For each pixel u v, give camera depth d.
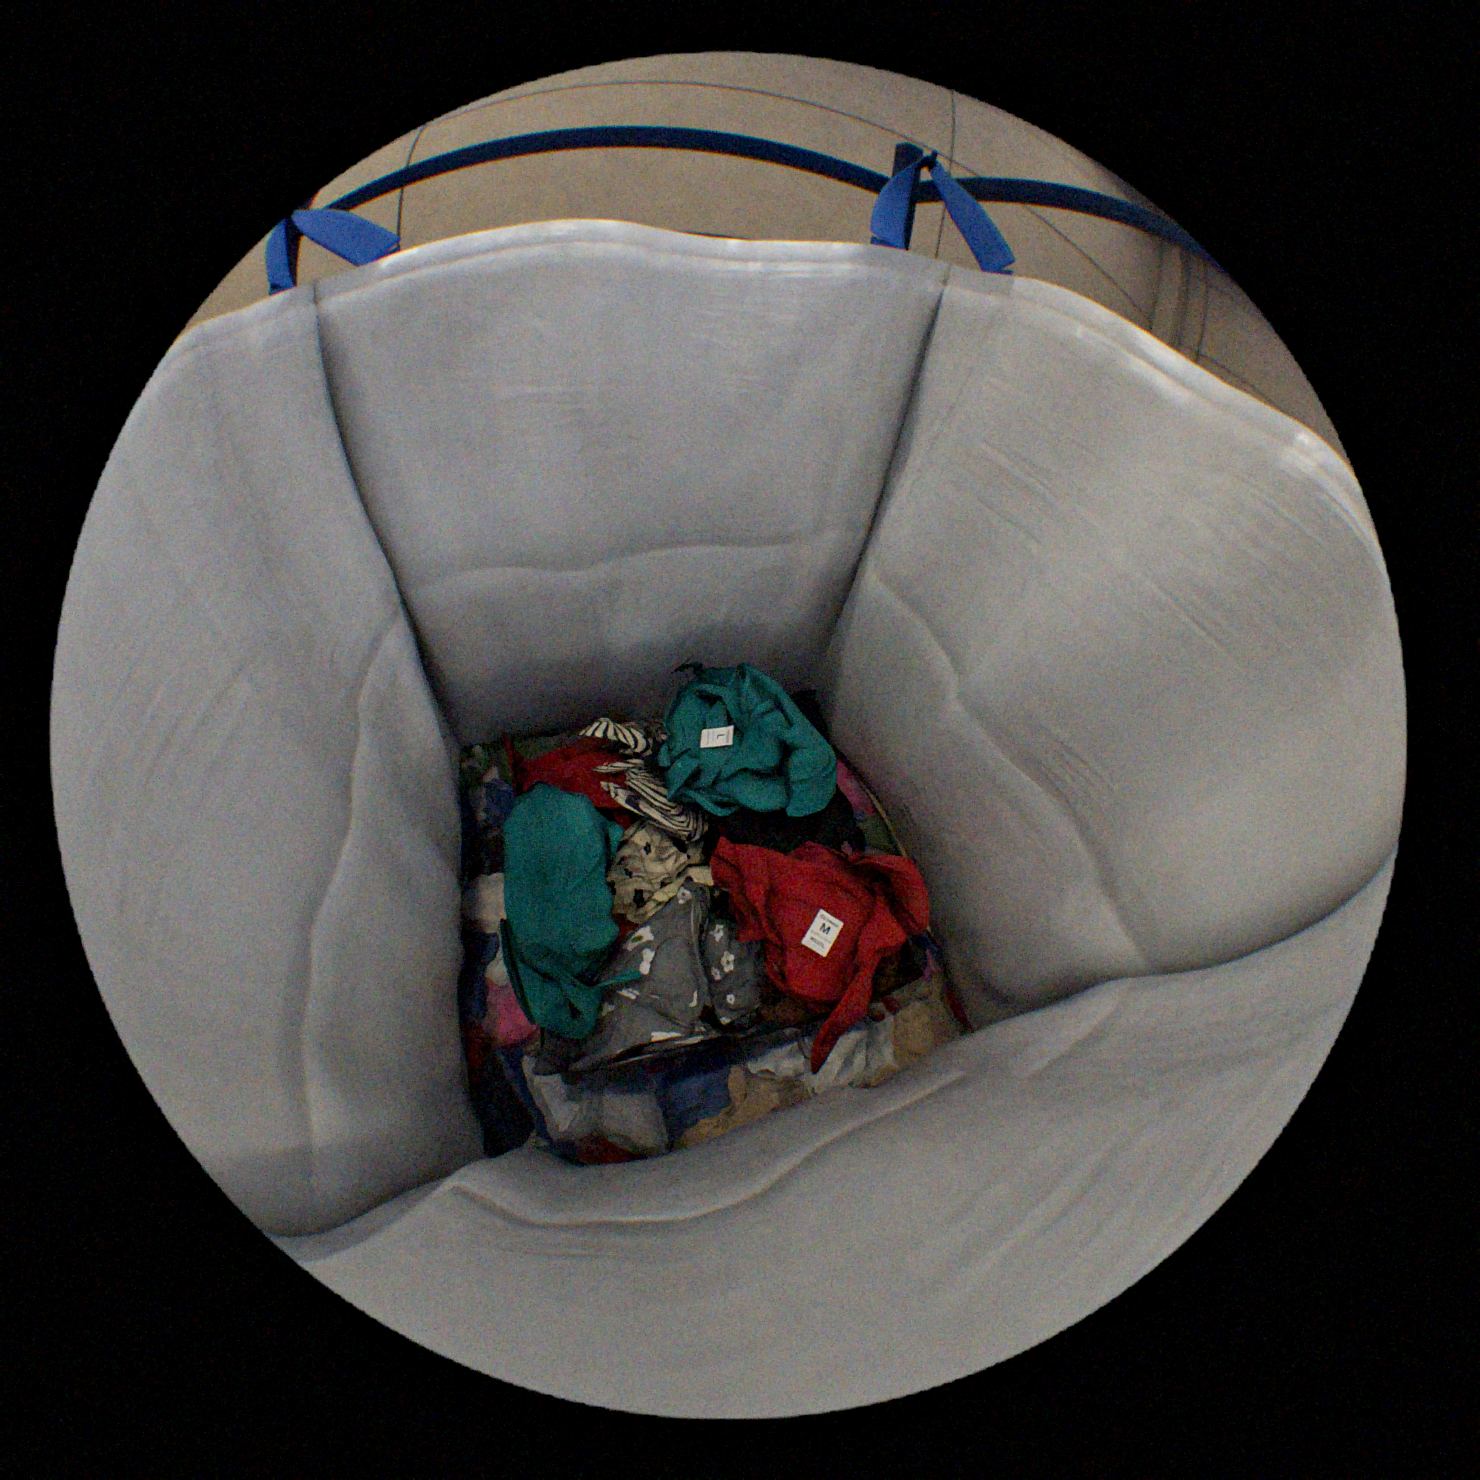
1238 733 0.177
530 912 0.478
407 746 0.468
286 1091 0.122
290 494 0.238
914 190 0.309
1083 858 0.326
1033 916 0.380
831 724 0.865
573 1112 0.458
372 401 0.309
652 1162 0.299
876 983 0.448
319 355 0.226
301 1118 0.120
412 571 0.470
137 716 0.087
